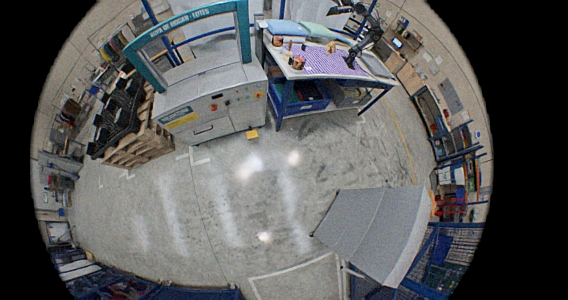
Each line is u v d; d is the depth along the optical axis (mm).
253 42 1202
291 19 908
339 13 342
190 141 1276
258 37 681
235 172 1447
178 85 775
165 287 902
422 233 279
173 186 1401
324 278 1159
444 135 1101
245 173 1445
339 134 1560
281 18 791
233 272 1195
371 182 1427
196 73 798
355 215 840
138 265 1087
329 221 1135
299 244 1281
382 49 2112
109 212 1246
